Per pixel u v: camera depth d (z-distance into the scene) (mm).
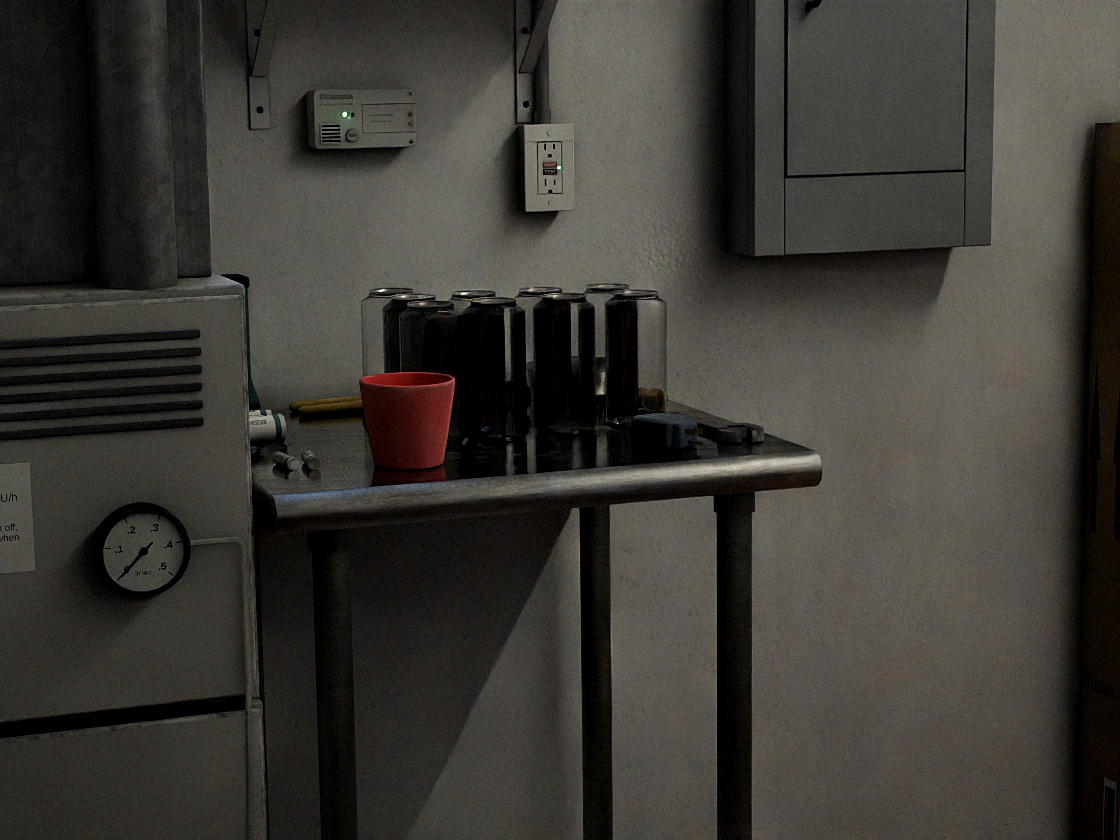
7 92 2234
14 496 2192
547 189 2928
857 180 3022
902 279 3183
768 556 3172
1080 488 3346
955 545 3282
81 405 2203
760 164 2966
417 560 2980
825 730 3248
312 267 2869
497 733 3060
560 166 2930
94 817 2262
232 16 2784
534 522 3033
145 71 2192
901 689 3285
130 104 2191
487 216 2944
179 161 2306
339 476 2392
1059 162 3249
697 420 2668
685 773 3175
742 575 2544
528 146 2911
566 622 3073
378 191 2885
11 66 2231
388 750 3006
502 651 3045
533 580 3046
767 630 3189
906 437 3224
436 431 2419
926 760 3319
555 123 2959
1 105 2233
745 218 3001
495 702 3052
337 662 2383
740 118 2993
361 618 2964
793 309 3128
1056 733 3397
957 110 3060
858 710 3264
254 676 2309
